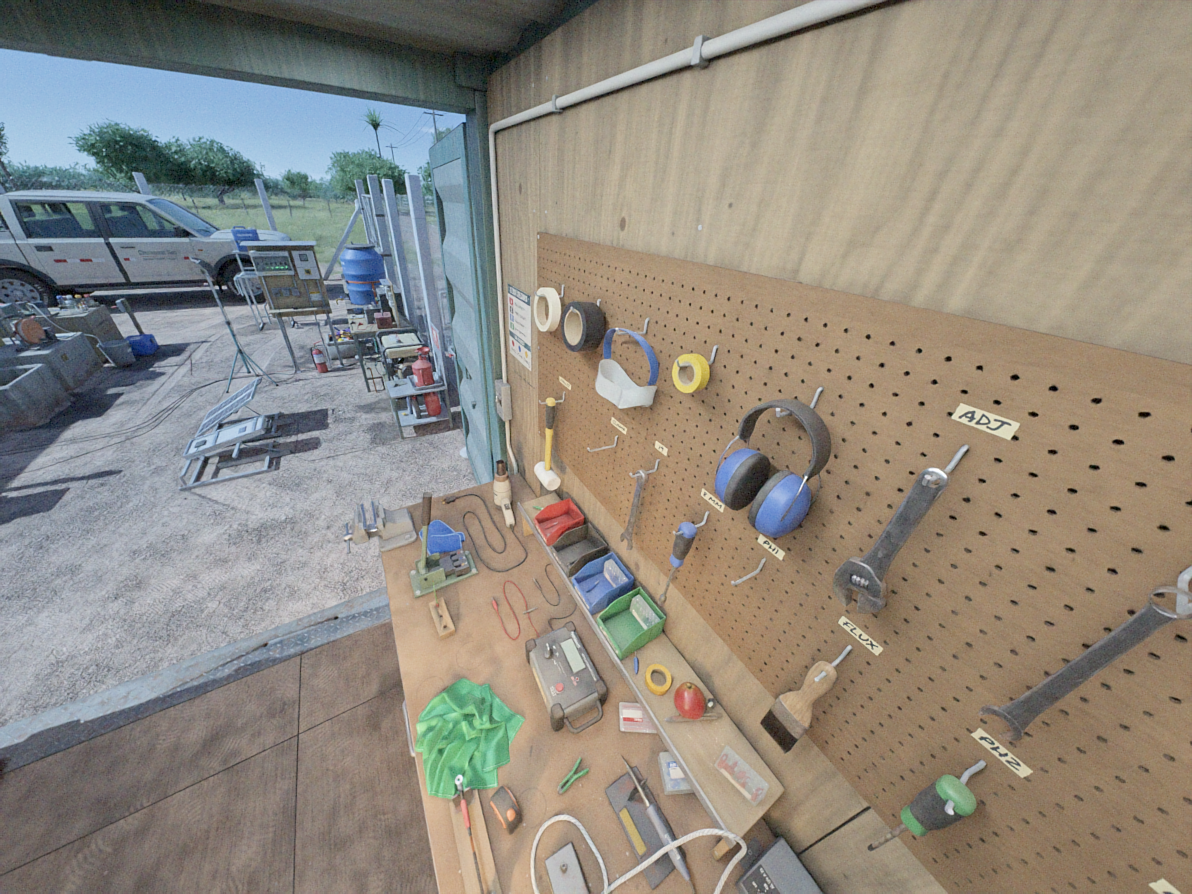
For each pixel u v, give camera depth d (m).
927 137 0.359
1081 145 0.285
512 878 0.712
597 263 0.844
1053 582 0.339
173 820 1.347
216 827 1.340
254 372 4.530
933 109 0.351
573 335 0.908
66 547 2.331
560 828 0.775
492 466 2.223
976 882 0.448
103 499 2.703
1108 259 0.287
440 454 3.404
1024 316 0.332
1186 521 0.271
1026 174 0.312
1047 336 0.310
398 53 1.045
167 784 1.429
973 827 0.439
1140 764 0.315
